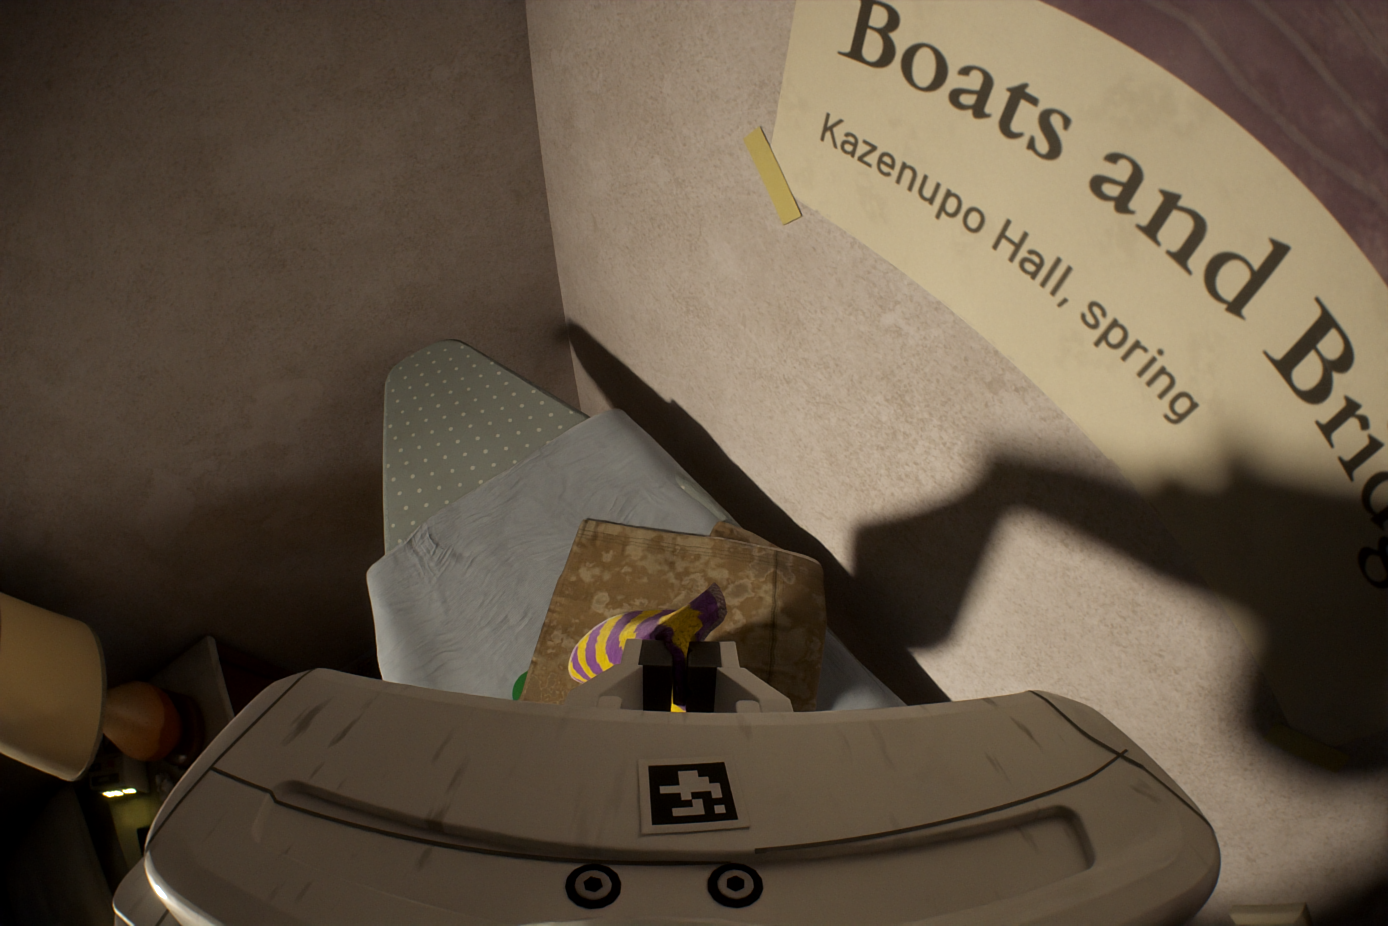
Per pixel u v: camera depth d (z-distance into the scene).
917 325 0.261
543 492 0.474
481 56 0.376
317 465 0.623
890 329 0.279
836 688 0.393
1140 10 0.074
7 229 0.125
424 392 0.532
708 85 0.272
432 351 0.565
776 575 0.431
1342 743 0.083
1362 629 0.078
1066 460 0.218
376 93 0.341
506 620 0.410
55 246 0.185
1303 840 0.097
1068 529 0.234
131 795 0.426
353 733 0.080
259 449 0.531
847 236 0.266
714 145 0.304
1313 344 0.082
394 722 0.086
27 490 0.264
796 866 0.063
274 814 0.058
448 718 0.090
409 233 0.486
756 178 0.294
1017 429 0.237
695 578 0.430
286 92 0.279
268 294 0.413
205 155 0.263
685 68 0.276
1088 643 0.250
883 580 0.421
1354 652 0.082
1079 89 0.117
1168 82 0.085
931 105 0.174
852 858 0.063
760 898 0.057
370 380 0.595
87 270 0.229
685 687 0.146
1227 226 0.097
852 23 0.173
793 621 0.404
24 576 0.291
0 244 0.125
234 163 0.291
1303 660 0.112
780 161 0.269
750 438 0.489
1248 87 0.058
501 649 0.397
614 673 0.126
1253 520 0.131
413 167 0.429
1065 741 0.078
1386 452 0.060
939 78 0.162
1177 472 0.162
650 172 0.379
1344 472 0.082
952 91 0.162
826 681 0.396
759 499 0.541
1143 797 0.054
